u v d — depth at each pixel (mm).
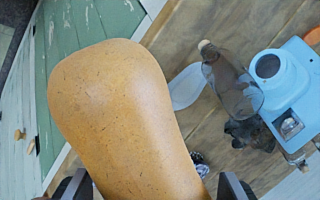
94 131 125
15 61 1150
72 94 122
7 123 1005
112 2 475
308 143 642
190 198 134
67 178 149
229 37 342
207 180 590
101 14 500
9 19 1067
